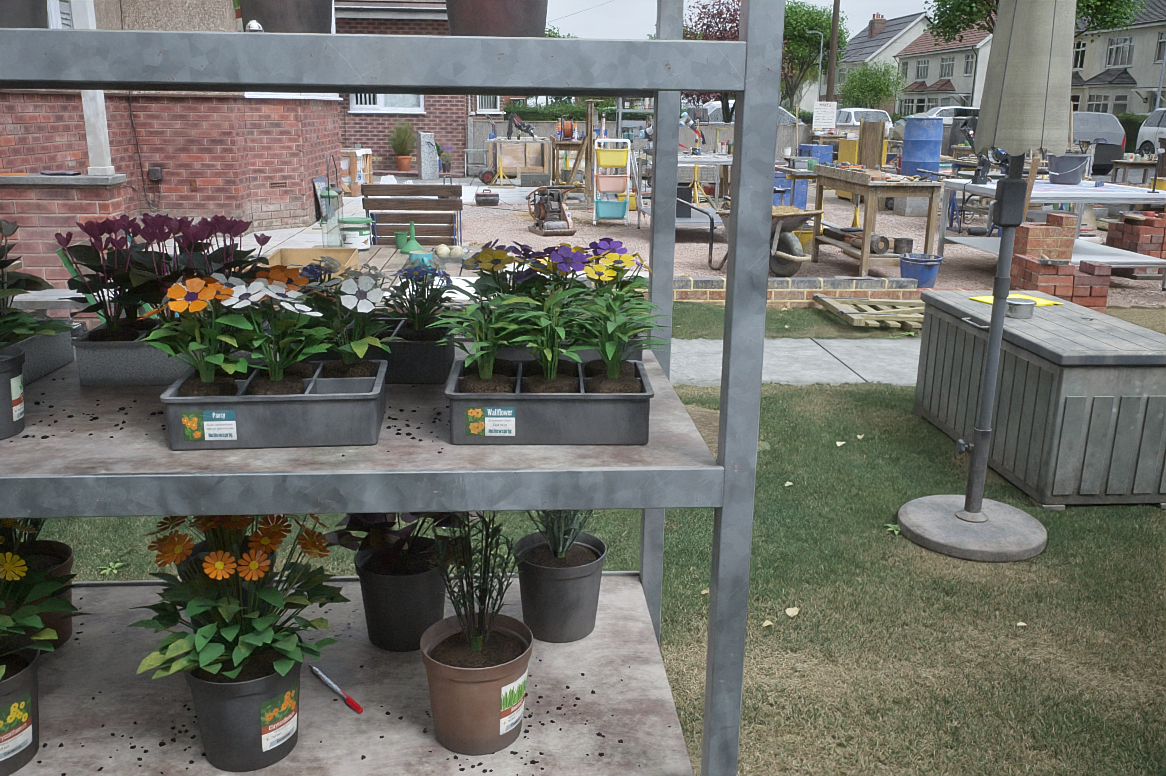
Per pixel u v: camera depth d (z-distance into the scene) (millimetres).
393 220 4298
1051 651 2555
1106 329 3647
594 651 1366
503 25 1072
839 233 8646
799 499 3494
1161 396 3357
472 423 1010
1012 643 2569
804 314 6647
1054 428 3372
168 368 1213
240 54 819
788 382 5038
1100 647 2559
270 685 1083
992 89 2846
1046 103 2774
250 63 821
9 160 7172
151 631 1402
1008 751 2146
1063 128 2812
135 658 1334
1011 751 2140
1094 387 3338
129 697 1246
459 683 1108
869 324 6095
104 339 1203
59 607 1093
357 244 4116
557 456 989
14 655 1138
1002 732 2218
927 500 3367
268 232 10212
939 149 12985
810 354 5623
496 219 12174
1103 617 2710
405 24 19513
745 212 889
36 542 1402
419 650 1363
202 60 818
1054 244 6807
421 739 1171
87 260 1197
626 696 1262
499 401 1005
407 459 975
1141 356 3304
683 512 3375
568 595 1358
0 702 1067
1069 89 2805
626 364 1099
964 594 2852
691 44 841
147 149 9547
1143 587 2886
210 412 982
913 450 4016
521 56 835
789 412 4496
